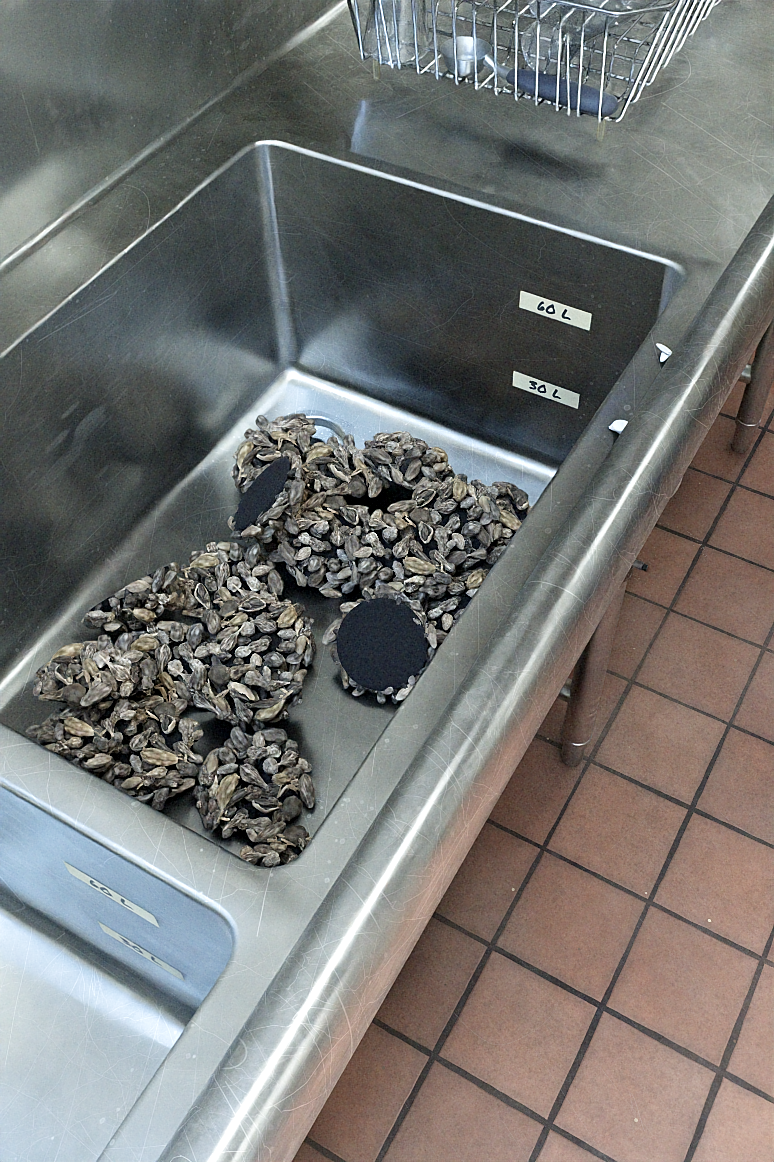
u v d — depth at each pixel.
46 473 1.039
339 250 1.182
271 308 1.278
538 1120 1.371
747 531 1.954
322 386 1.340
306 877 0.635
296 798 0.989
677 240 1.004
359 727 1.050
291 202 1.170
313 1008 0.542
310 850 0.645
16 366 0.949
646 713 1.729
